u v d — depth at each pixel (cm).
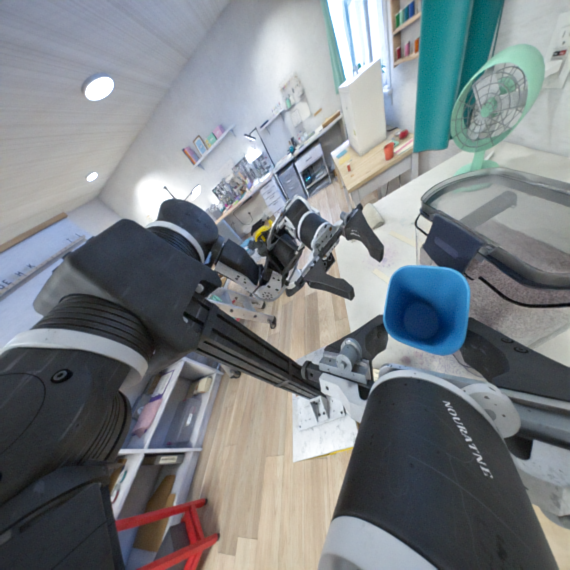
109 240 17.7
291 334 161.8
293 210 30.0
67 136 182.7
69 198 275.6
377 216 61.4
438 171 59.9
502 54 33.4
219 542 99.5
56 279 15.1
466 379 6.2
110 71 164.2
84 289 15.8
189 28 197.1
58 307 15.0
